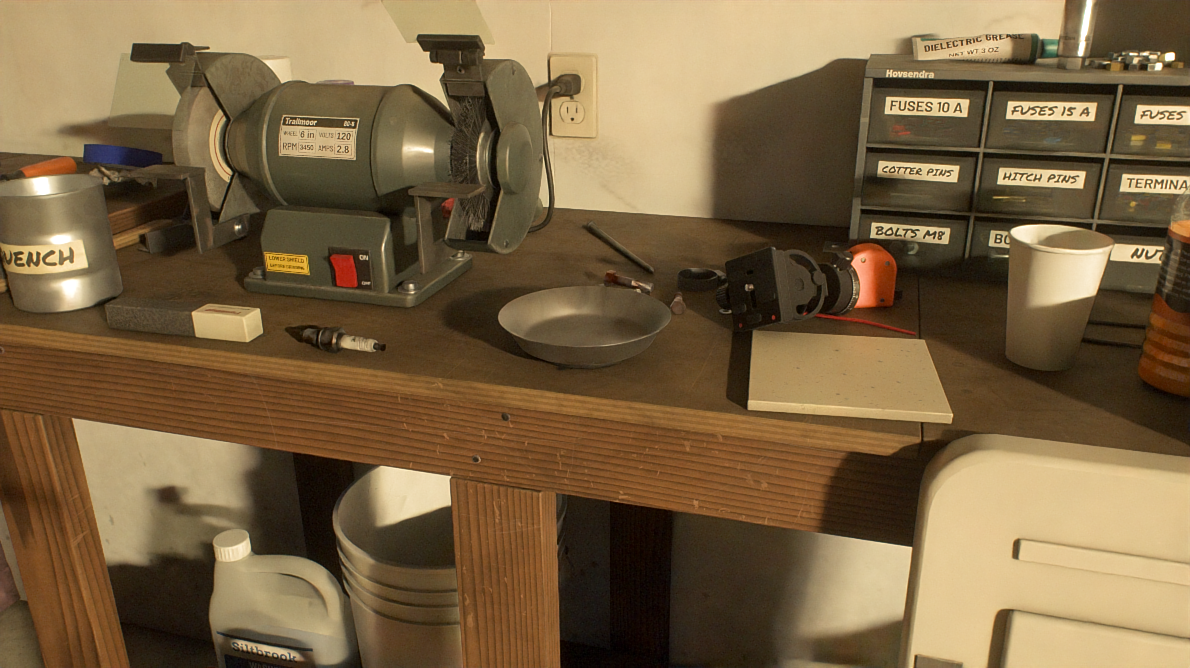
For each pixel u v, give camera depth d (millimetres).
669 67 1223
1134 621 644
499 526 859
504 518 854
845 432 706
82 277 946
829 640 1460
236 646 1309
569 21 1239
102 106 1499
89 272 950
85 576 1061
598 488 813
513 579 876
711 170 1255
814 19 1153
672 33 1207
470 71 875
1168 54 959
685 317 922
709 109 1227
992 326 894
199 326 875
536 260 1098
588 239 1178
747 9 1171
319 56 1360
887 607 1410
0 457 1021
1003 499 649
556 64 1258
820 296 887
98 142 1526
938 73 962
